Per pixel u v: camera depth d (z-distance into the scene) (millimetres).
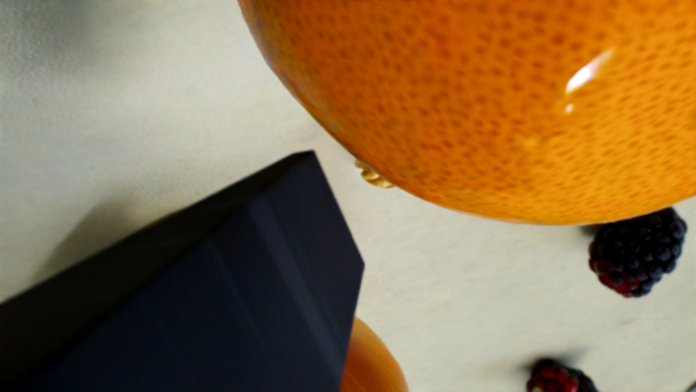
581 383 414
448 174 113
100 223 253
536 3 95
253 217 70
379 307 337
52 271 264
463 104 103
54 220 246
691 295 409
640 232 323
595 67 98
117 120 224
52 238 252
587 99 101
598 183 116
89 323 55
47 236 251
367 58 104
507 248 331
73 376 53
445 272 331
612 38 96
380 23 101
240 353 67
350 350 266
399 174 117
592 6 94
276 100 235
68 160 230
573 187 115
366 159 119
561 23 95
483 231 316
